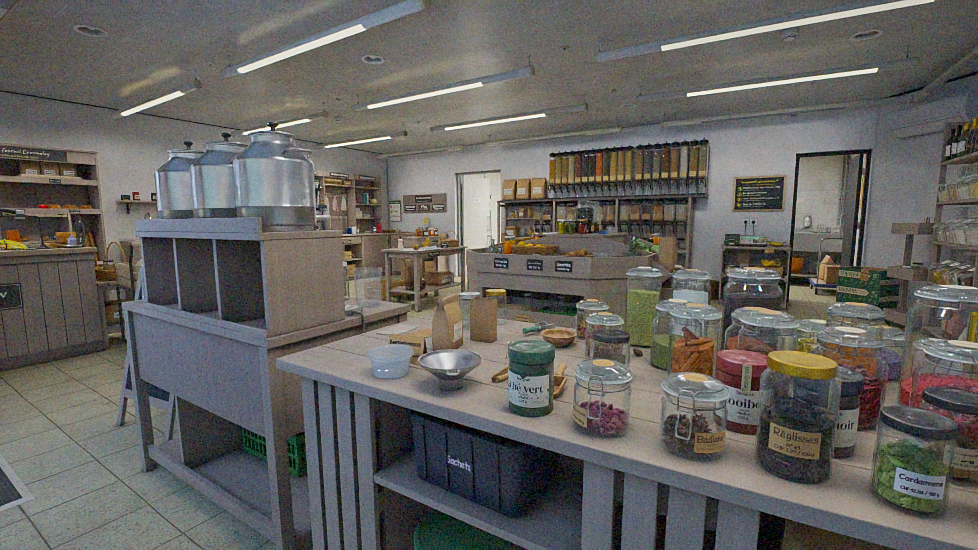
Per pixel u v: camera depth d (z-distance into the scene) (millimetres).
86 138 5098
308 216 1396
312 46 3074
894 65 3487
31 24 2986
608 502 720
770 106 5408
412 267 6306
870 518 511
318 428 1144
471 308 1298
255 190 1298
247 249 1482
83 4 2736
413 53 3684
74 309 3588
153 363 1778
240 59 3761
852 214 5529
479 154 8081
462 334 1255
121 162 5409
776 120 5613
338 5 2839
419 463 1007
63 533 1526
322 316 1432
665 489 684
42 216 4547
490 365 1084
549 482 990
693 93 4310
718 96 4984
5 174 4518
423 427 976
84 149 5090
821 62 3866
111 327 3838
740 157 5877
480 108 5527
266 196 1303
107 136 5269
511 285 3379
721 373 746
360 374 1024
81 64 3783
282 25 3118
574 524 861
